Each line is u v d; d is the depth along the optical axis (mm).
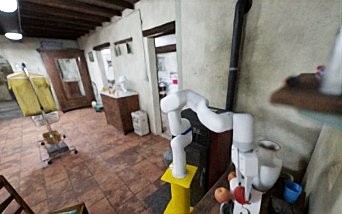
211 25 1502
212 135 1149
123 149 2625
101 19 2903
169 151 2091
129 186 1820
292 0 1036
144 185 1827
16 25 2518
